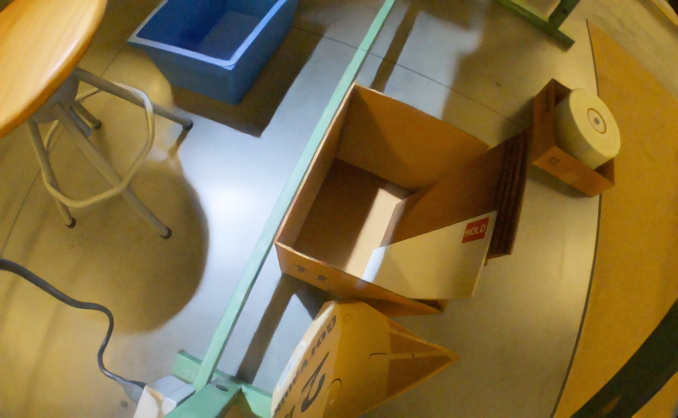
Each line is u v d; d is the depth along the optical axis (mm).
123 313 724
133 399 396
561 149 857
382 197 844
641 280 844
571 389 736
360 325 405
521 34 1086
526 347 770
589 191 889
